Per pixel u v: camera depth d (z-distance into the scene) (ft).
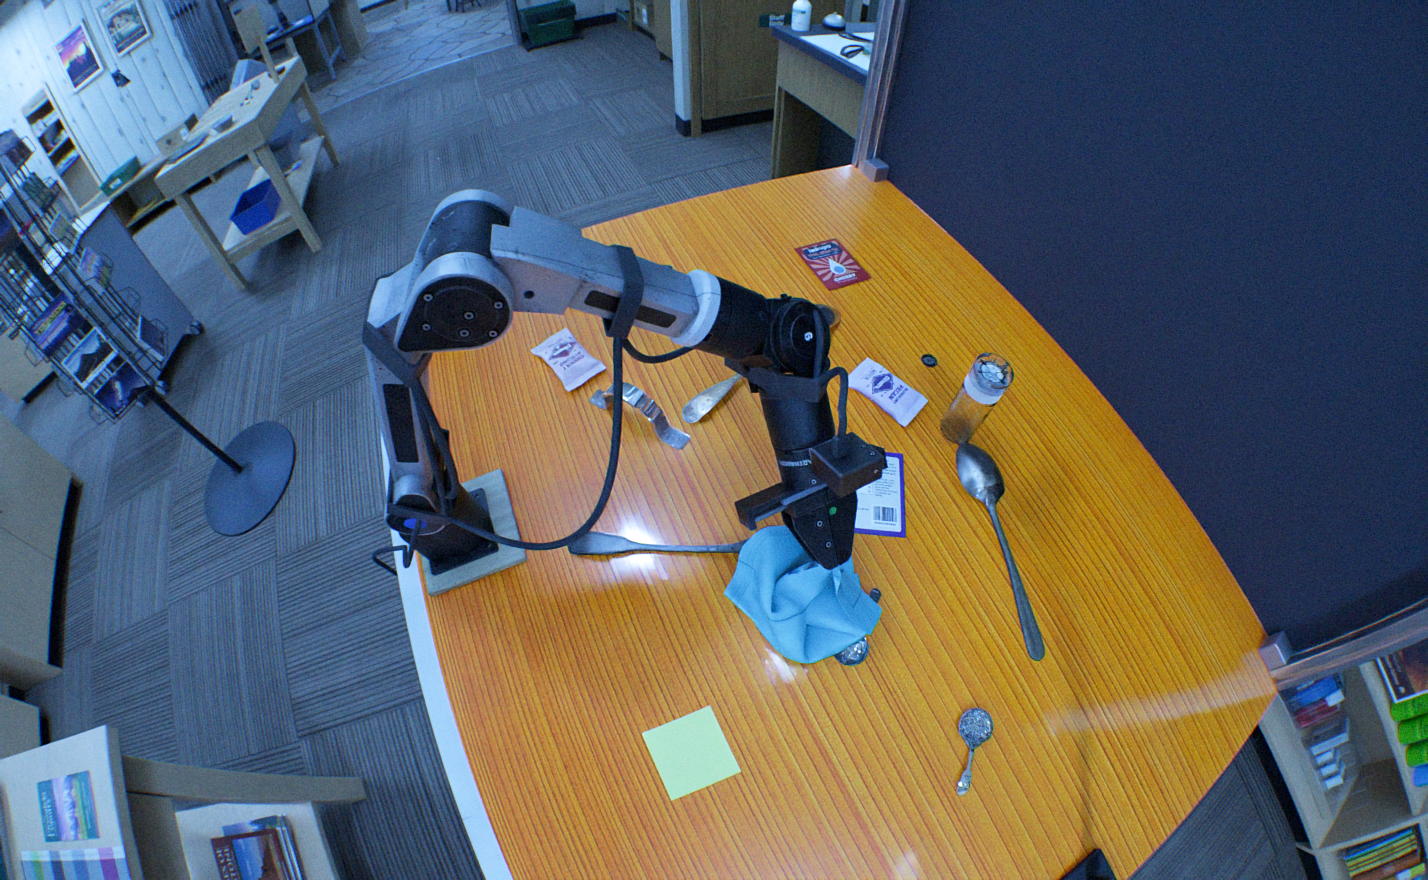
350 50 14.031
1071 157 2.027
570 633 1.785
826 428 1.466
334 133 9.740
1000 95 2.218
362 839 3.017
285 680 3.664
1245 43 1.018
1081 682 1.672
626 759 1.560
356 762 3.379
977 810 1.449
